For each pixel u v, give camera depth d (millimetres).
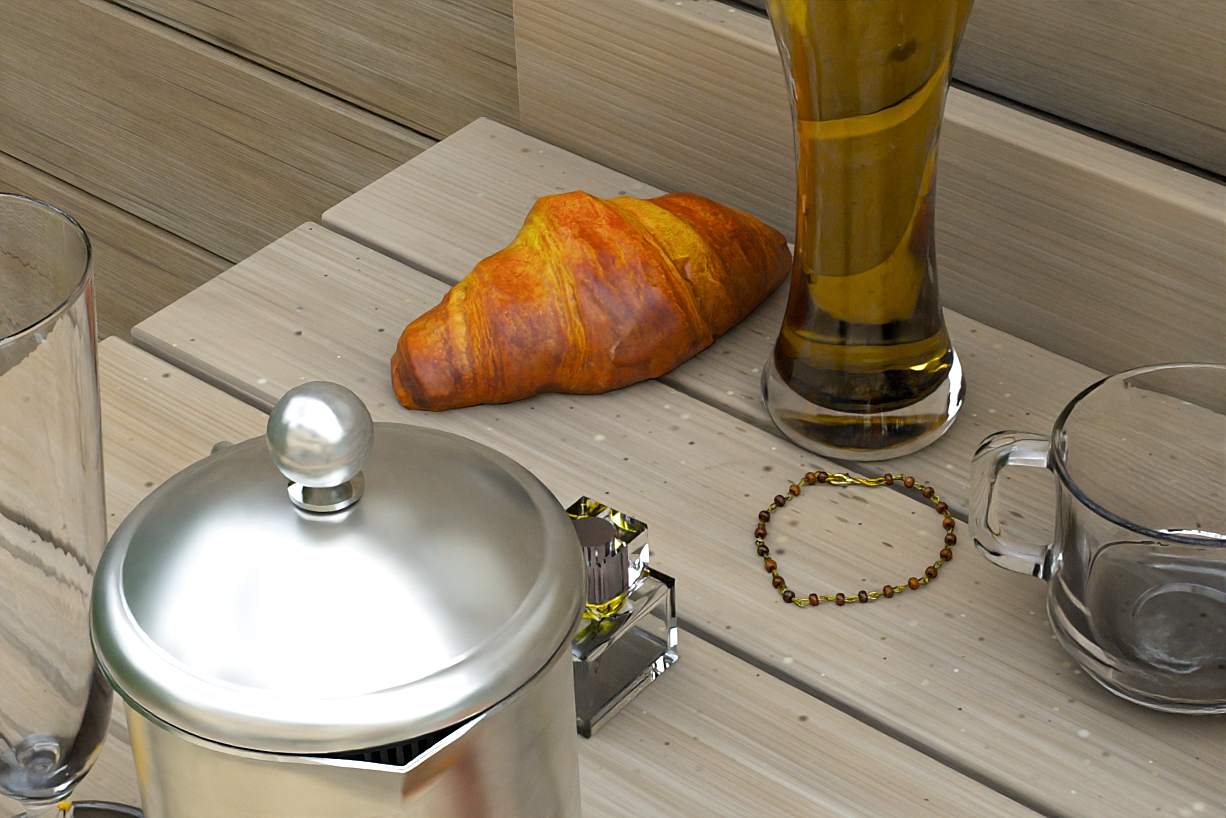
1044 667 877
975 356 1008
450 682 588
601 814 833
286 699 585
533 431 983
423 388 983
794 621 899
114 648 603
